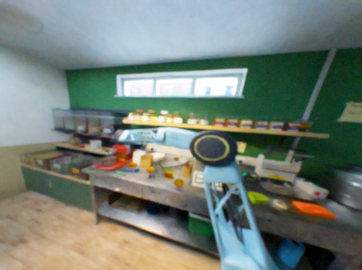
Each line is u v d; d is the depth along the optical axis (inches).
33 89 46.36
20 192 48.01
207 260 29.26
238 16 22.75
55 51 39.92
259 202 21.87
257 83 35.23
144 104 47.41
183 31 27.36
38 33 31.79
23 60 42.70
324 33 25.01
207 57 36.67
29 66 44.32
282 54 32.17
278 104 34.93
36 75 46.46
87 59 43.62
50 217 38.17
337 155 33.70
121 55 39.25
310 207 21.19
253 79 35.29
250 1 19.97
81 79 53.58
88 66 49.34
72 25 28.13
